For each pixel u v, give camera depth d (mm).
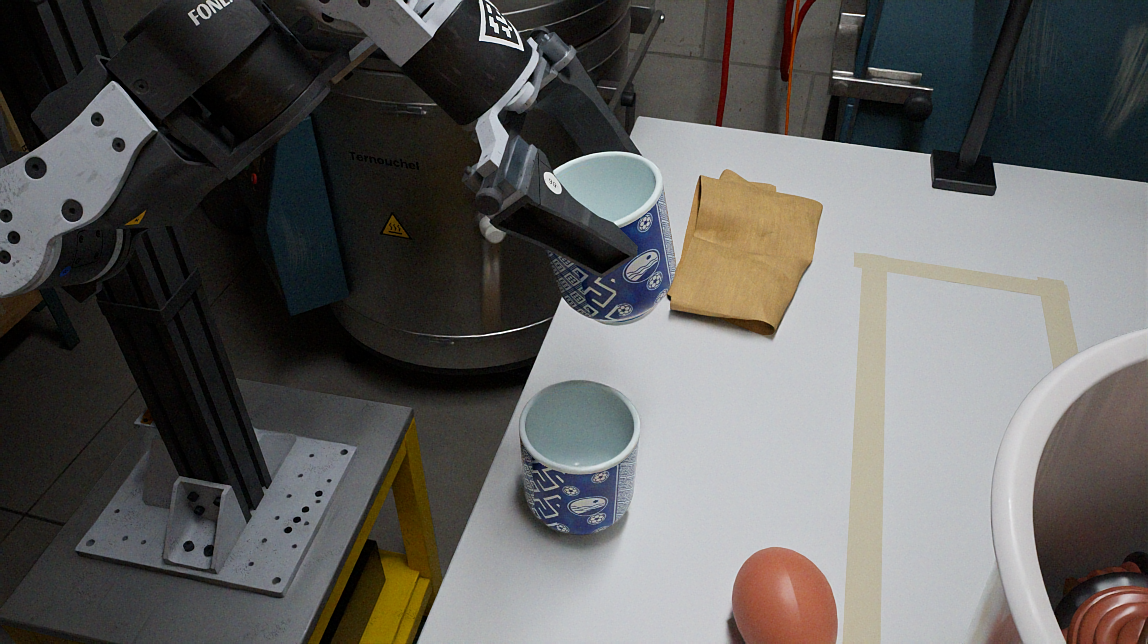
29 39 617
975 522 606
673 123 1006
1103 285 794
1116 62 984
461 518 1564
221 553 933
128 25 2382
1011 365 719
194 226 2208
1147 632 339
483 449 1680
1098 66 992
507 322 1599
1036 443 318
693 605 559
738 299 744
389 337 1643
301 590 929
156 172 413
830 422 673
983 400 690
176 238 778
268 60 420
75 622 901
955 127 1081
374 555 1237
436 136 1331
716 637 543
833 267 813
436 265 1495
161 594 925
